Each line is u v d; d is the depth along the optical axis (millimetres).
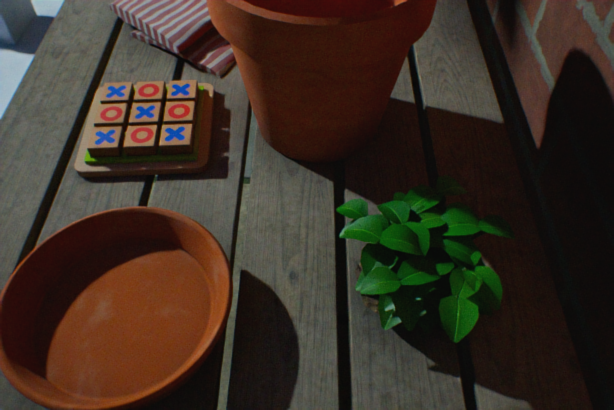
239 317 380
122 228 407
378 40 354
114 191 452
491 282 337
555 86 475
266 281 398
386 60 387
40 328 366
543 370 357
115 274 392
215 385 351
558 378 354
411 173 465
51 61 561
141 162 462
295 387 349
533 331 374
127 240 411
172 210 439
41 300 379
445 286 345
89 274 392
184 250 405
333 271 404
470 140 490
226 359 642
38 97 525
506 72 595
